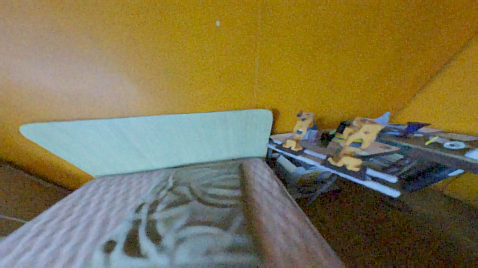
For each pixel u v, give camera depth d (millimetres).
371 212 847
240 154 902
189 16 441
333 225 775
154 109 635
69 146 611
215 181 629
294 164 883
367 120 479
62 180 817
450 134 823
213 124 677
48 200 767
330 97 835
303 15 509
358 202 926
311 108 865
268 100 746
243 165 834
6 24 370
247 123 716
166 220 419
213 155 855
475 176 834
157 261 343
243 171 768
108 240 388
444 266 579
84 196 626
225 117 660
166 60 511
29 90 481
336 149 644
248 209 498
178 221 418
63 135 568
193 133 695
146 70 519
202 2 425
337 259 355
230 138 773
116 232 393
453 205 871
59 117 566
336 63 681
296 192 944
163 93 593
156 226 405
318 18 526
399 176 1124
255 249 366
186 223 409
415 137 823
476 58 760
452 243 662
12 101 492
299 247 381
